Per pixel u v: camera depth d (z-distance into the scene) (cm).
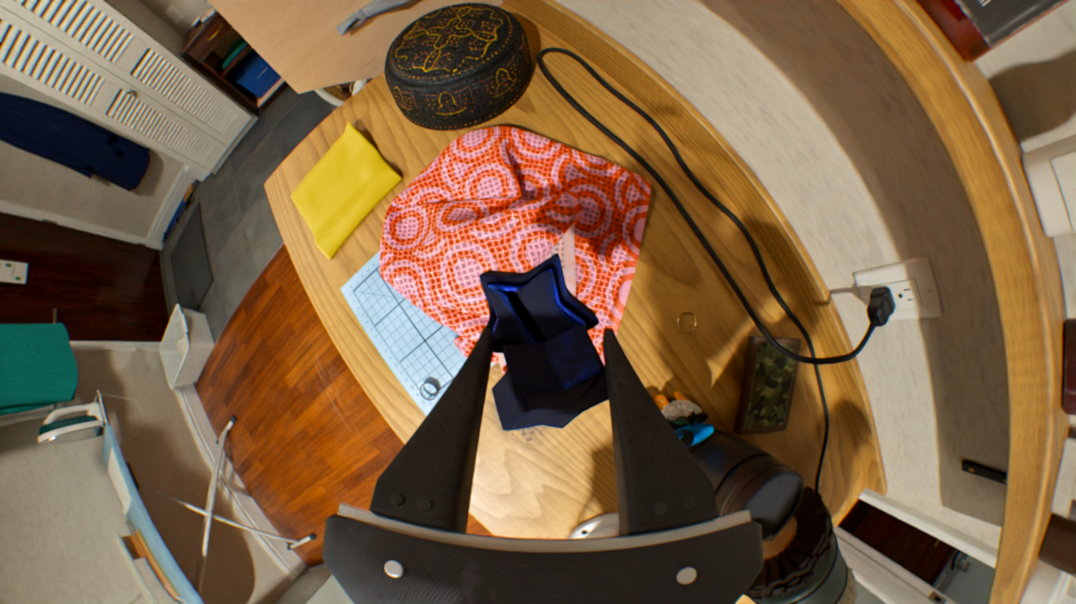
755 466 20.0
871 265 20.7
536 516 32.6
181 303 125.5
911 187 12.0
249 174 133.9
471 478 10.1
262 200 131.4
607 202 35.3
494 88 33.0
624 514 8.3
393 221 34.7
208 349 118.0
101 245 64.9
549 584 5.9
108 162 52.0
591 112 37.9
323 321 35.5
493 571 6.2
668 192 35.7
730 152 30.9
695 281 35.4
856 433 30.7
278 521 110.2
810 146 21.1
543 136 37.6
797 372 33.8
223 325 124.0
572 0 32.1
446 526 7.6
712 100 28.9
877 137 13.1
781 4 12.8
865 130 14.0
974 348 8.5
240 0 13.5
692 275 35.5
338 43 31.1
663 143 37.4
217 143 117.6
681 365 34.4
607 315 34.9
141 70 39.5
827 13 9.9
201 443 99.8
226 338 123.2
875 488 26.8
